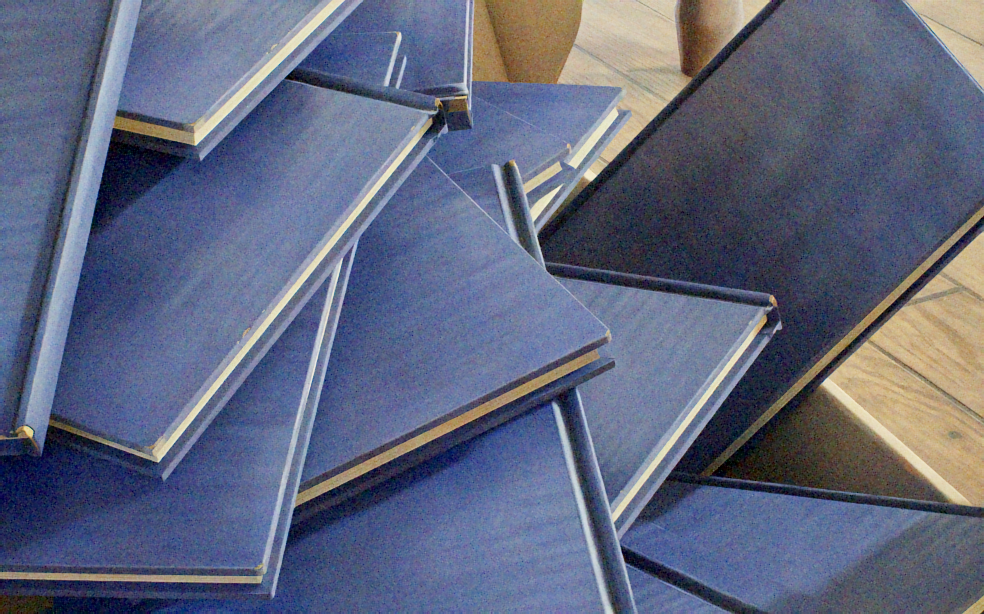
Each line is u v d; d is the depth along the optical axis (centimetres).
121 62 54.8
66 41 54.8
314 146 54.8
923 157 64.1
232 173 54.4
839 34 68.7
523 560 48.1
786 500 60.5
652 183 71.8
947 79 64.7
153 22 57.9
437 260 55.2
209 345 49.9
